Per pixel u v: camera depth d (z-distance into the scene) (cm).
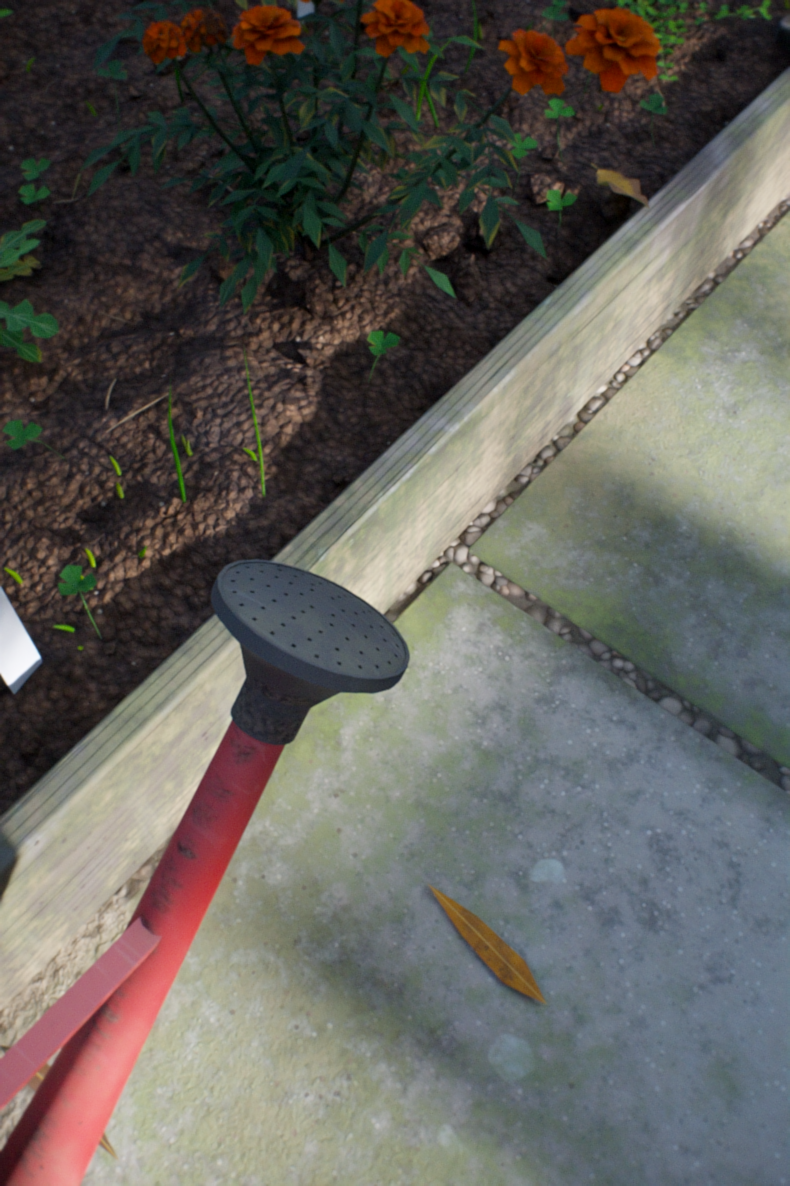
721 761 66.8
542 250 59.1
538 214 76.0
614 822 64.7
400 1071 57.8
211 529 61.5
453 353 71.0
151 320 72.1
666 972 60.5
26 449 65.4
